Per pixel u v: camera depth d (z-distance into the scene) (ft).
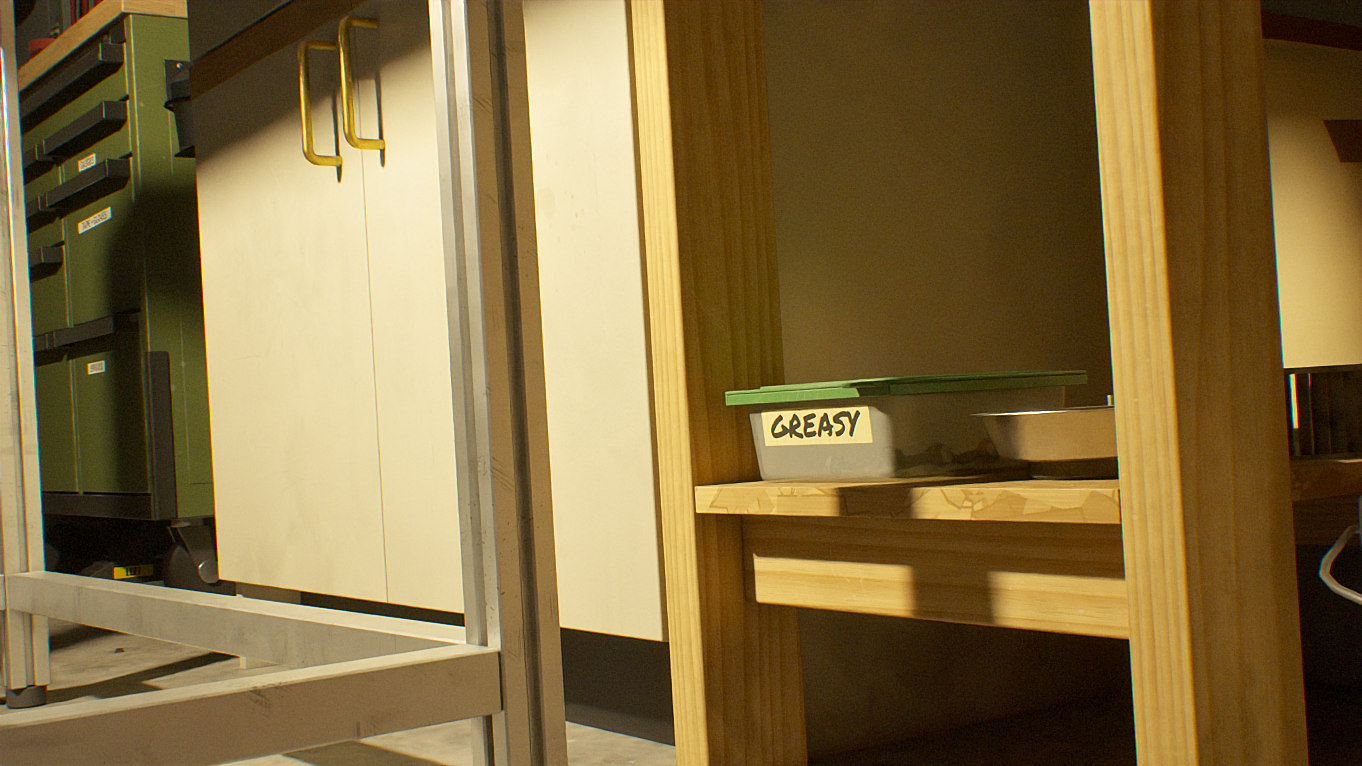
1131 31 2.571
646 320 3.720
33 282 9.466
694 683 3.609
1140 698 2.611
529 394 2.997
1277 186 3.602
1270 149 3.615
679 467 3.621
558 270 4.004
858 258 4.095
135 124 7.833
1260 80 2.695
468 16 2.954
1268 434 2.664
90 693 5.688
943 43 4.302
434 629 3.265
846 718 4.005
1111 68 2.606
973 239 4.335
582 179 3.898
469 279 2.974
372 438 4.916
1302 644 4.577
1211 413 2.581
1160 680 2.577
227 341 5.879
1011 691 4.342
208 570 8.134
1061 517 2.737
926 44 4.266
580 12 3.874
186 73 7.784
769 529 3.578
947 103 4.301
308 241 5.247
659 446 3.681
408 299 4.680
